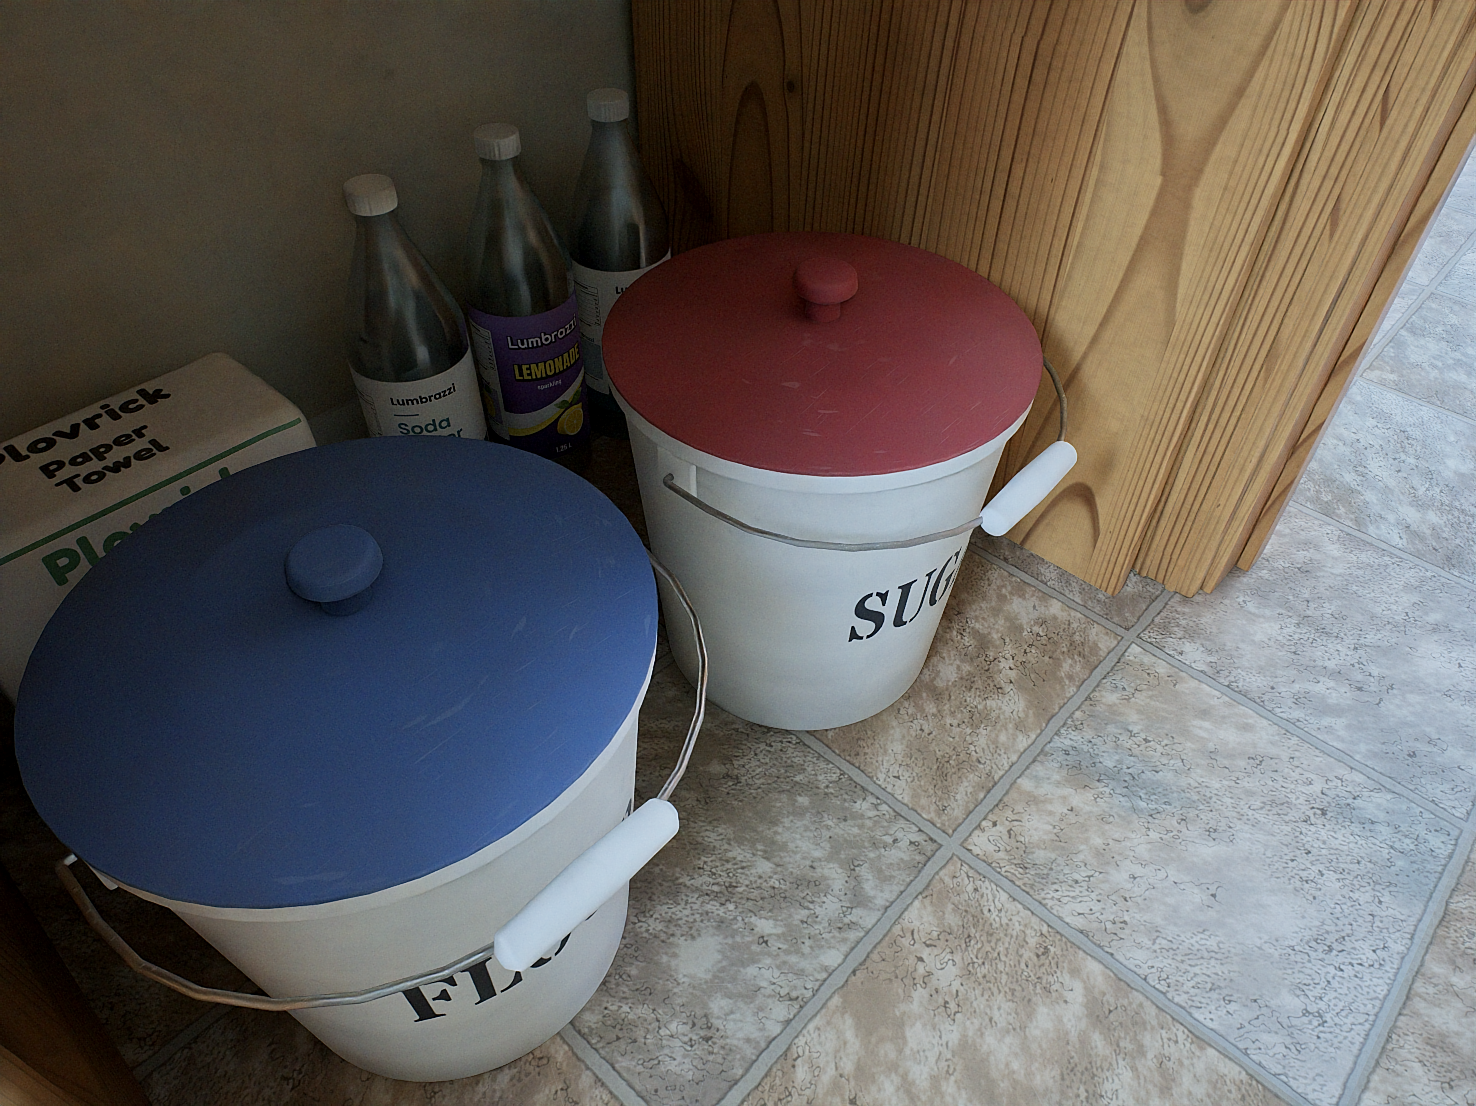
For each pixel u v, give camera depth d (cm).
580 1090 57.0
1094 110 65.2
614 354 61.0
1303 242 64.6
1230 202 62.4
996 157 71.7
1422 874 67.3
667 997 60.7
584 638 44.3
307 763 39.0
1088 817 70.0
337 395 87.2
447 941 43.2
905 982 61.6
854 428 55.3
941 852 67.9
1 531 56.3
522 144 88.8
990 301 65.6
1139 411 74.3
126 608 45.0
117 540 59.9
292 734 39.7
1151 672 79.3
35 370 68.5
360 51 74.3
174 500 61.4
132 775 39.0
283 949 41.2
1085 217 69.4
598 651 44.0
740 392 57.1
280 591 44.9
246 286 76.5
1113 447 77.4
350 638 43.0
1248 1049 59.1
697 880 66.2
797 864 67.1
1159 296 68.7
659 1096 56.8
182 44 65.5
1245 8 56.6
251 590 45.0
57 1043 44.5
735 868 66.8
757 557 60.7
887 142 77.2
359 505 49.3
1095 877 66.7
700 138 90.5
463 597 45.0
